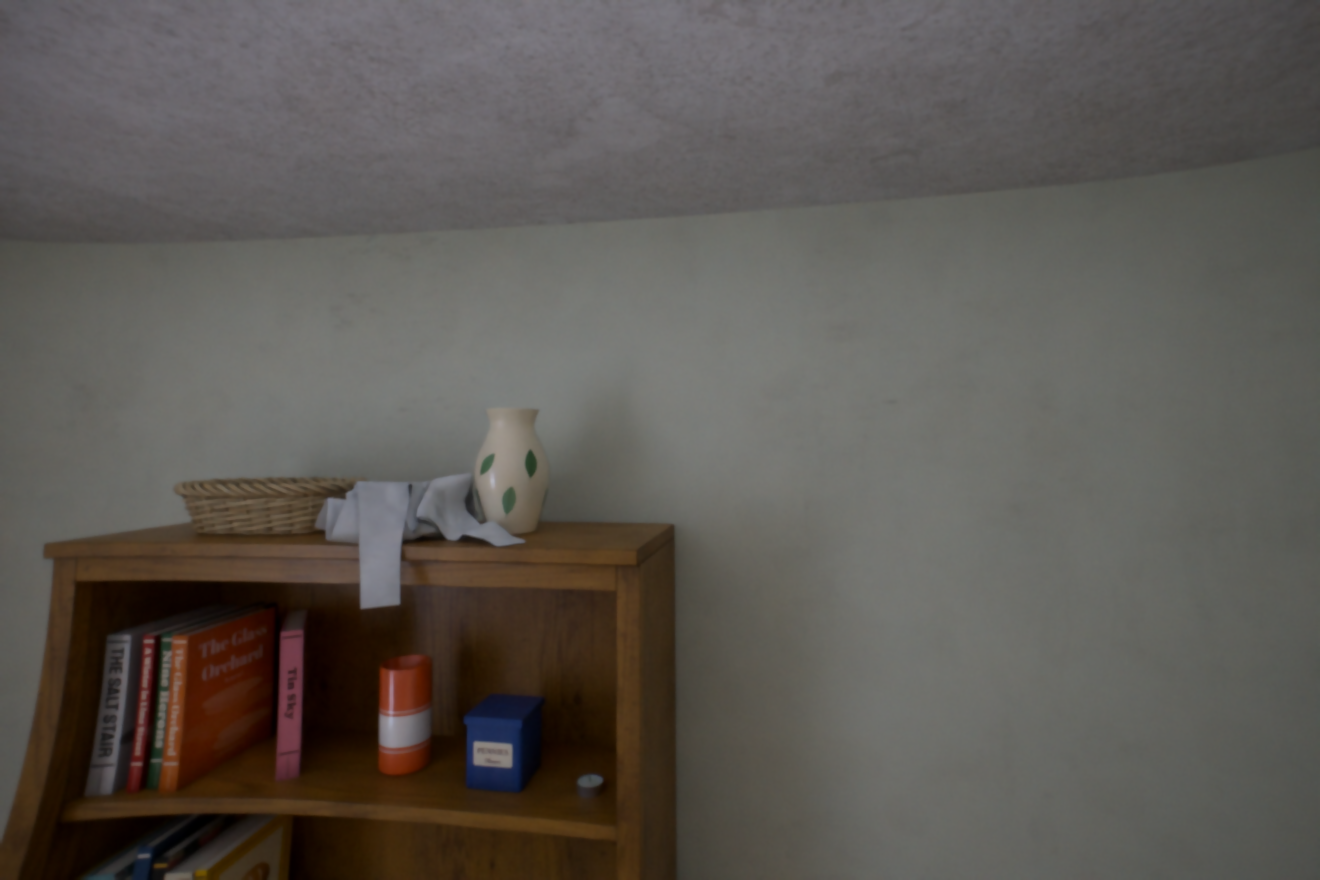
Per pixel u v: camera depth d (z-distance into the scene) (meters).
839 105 0.792
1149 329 1.035
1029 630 1.063
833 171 0.983
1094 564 1.047
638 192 1.057
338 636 1.251
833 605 1.118
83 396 1.392
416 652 1.222
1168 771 1.031
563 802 0.986
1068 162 0.973
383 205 1.122
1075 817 1.053
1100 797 1.047
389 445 1.272
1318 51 0.775
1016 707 1.066
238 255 1.332
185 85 0.770
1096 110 0.827
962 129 0.860
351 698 1.245
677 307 1.169
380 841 1.232
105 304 1.384
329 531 0.934
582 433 1.201
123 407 1.377
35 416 1.408
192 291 1.350
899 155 0.933
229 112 0.821
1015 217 1.069
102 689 1.097
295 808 1.017
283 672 1.073
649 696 0.946
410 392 1.264
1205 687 1.023
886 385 1.103
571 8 0.614
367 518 0.944
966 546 1.080
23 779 1.057
